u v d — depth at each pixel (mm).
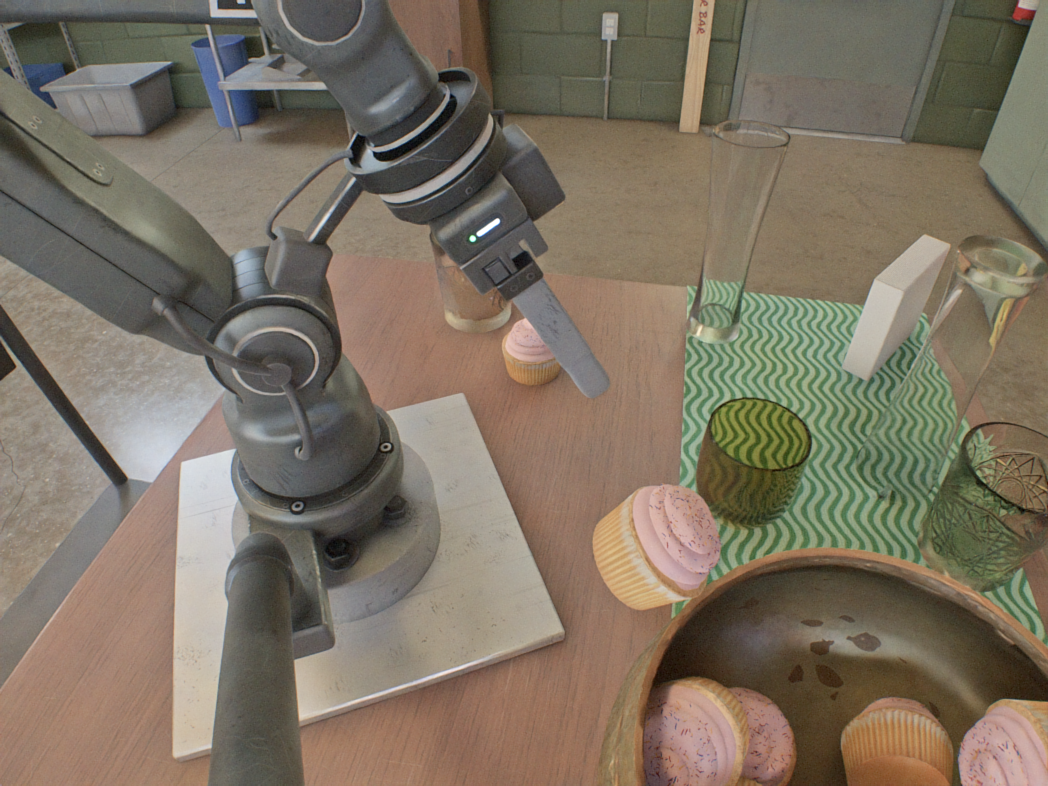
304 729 403
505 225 282
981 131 3002
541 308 321
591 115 3311
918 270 596
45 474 1546
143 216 288
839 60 2934
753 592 403
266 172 2877
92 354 1906
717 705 314
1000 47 2741
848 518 520
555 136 3125
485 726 405
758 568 350
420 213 282
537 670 433
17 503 1476
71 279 275
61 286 276
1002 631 322
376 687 412
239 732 174
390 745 396
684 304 749
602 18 2990
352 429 387
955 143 3066
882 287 584
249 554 292
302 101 3500
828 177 2775
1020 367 1811
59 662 432
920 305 661
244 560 287
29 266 265
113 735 396
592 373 367
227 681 202
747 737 323
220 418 617
